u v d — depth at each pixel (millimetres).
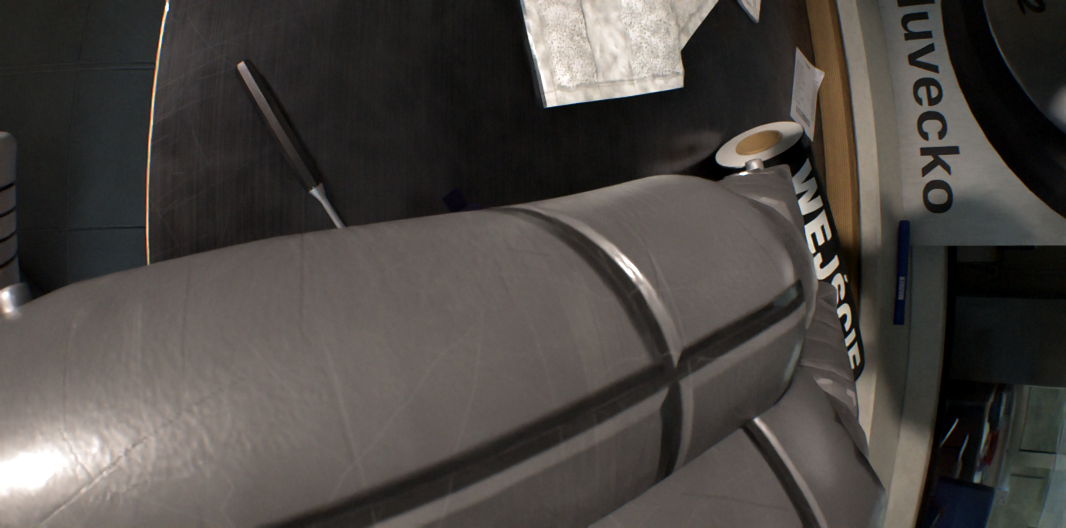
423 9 326
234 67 261
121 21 829
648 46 425
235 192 265
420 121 328
